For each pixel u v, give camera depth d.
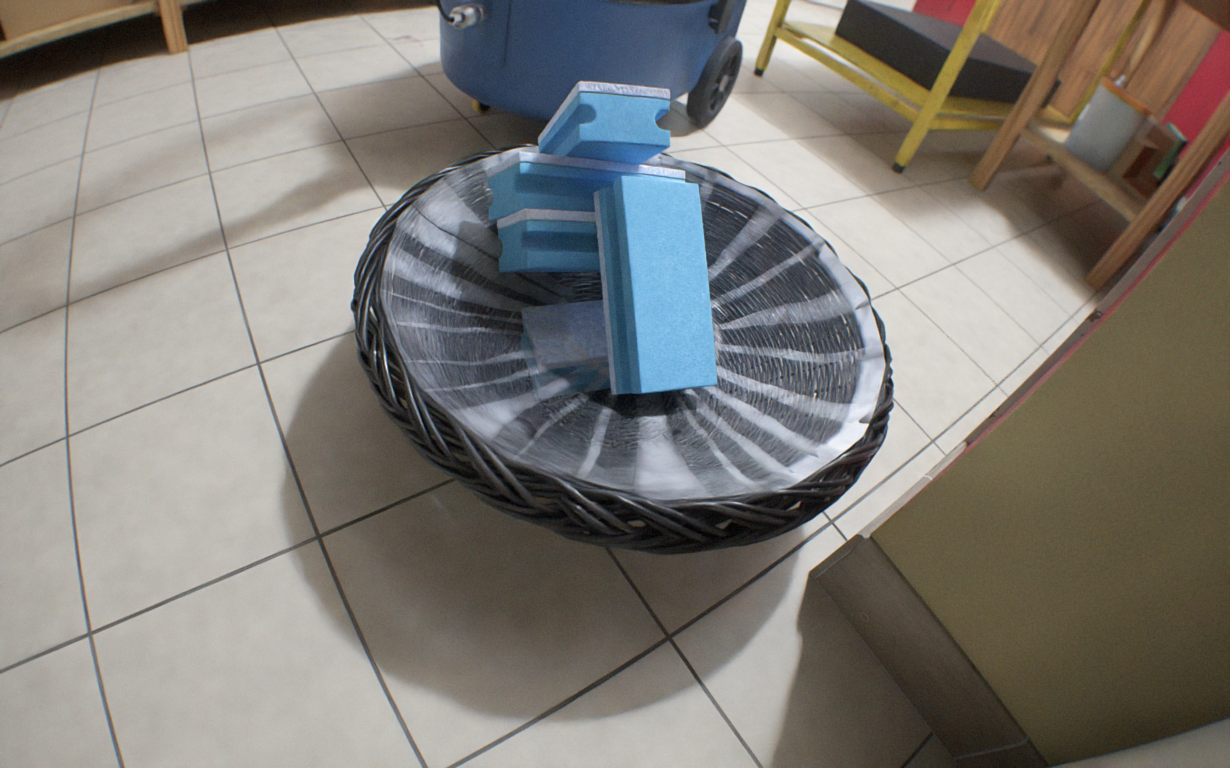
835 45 1.073
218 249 0.587
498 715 0.365
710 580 0.453
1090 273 0.956
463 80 0.724
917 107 1.409
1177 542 0.212
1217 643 0.197
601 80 0.691
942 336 0.720
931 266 0.832
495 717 0.364
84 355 0.470
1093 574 0.259
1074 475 0.258
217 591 0.375
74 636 0.325
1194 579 0.206
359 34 1.044
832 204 0.884
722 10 0.723
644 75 0.715
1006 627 0.321
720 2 0.716
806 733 0.386
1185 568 0.210
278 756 0.319
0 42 0.695
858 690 0.412
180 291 0.540
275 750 0.320
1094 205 1.344
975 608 0.340
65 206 0.597
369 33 1.053
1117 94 0.820
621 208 0.400
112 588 0.354
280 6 1.138
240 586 0.381
